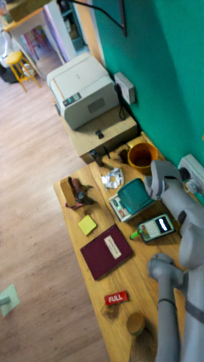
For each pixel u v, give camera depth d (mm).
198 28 274
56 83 863
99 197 780
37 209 1693
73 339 1188
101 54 828
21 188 1854
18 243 1597
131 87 649
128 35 492
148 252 638
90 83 793
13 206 1784
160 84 469
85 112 836
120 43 569
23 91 2614
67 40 1975
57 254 1459
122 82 671
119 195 664
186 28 295
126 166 808
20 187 1863
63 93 816
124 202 646
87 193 804
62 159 1869
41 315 1301
